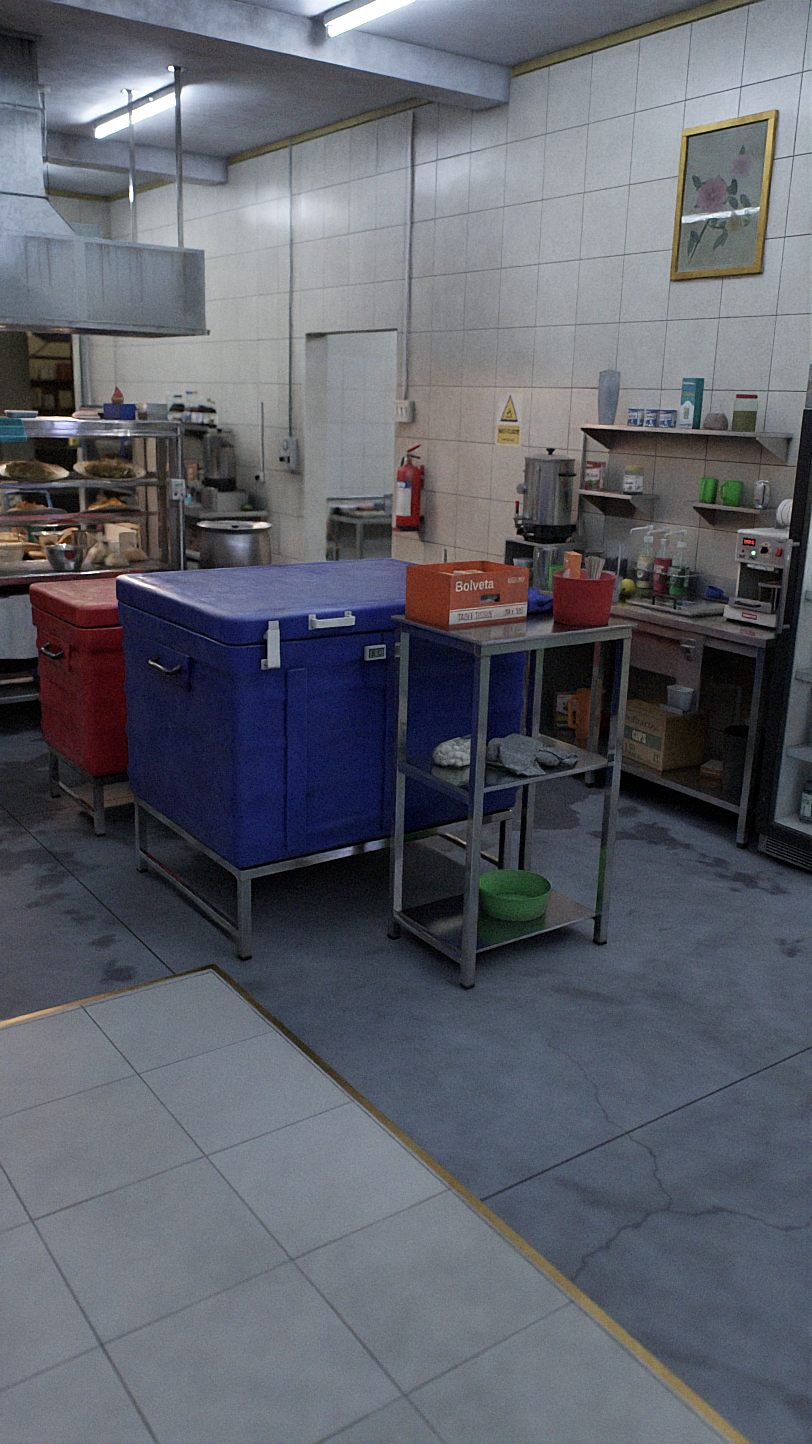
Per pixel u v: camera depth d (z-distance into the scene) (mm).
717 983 3540
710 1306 2265
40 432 5488
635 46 5246
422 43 5553
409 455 6891
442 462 6817
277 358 8213
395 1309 2234
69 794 4765
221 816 3523
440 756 3522
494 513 6492
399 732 3568
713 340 5111
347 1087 2947
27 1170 2598
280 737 3455
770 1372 2114
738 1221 2505
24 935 3712
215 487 8605
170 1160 2647
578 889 4195
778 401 4880
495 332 6282
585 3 4930
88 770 4473
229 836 3486
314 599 3578
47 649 4637
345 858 4412
